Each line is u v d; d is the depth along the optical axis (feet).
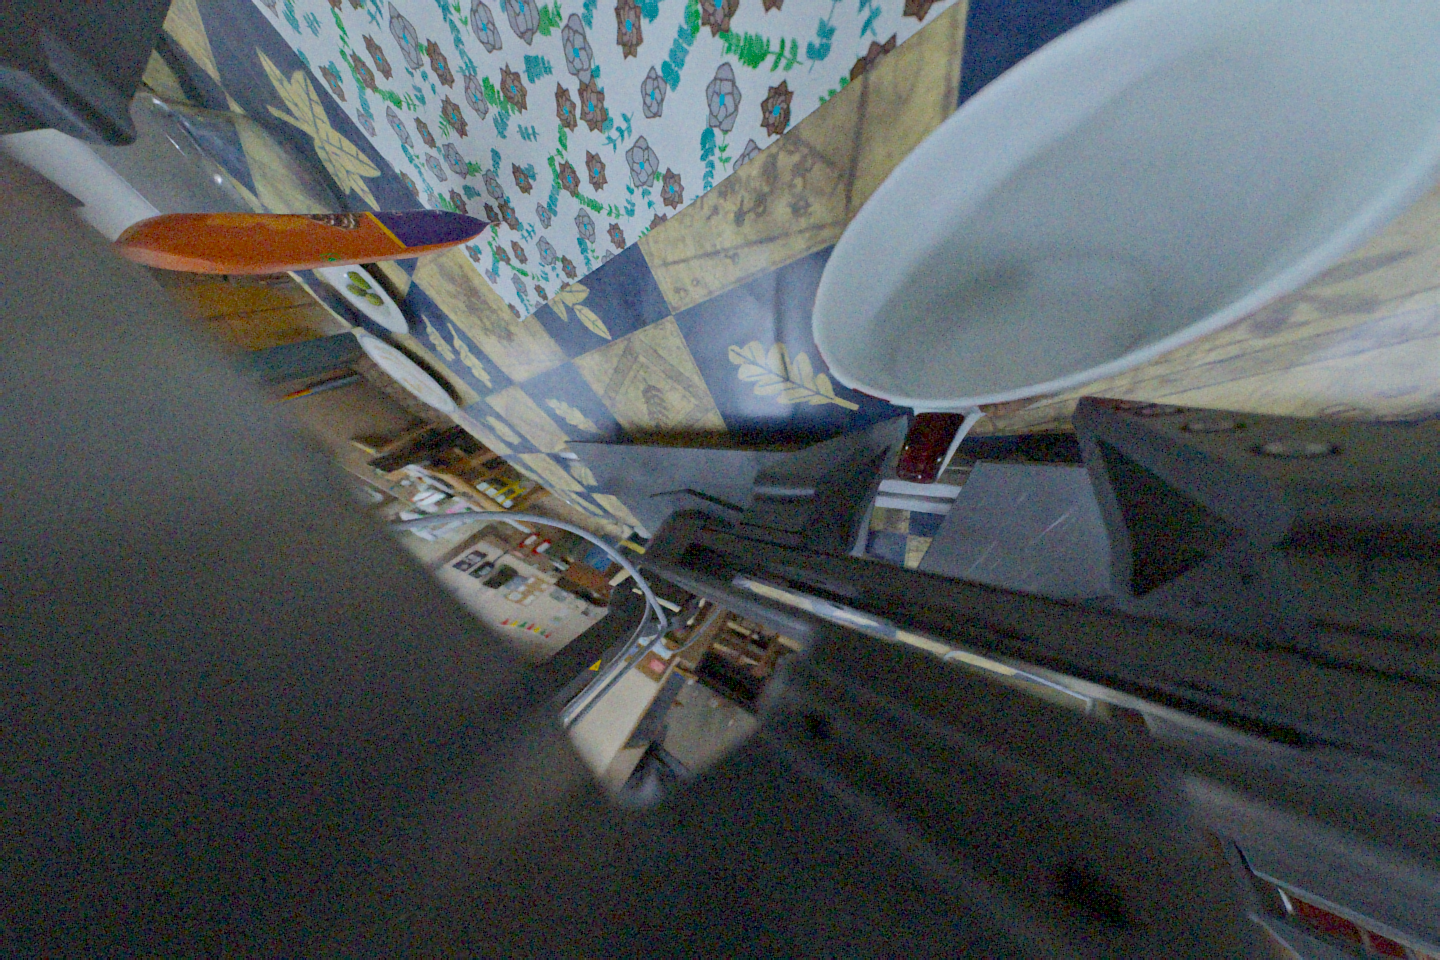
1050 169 0.231
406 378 1.854
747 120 0.401
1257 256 0.180
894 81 0.332
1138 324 0.322
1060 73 0.172
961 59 0.306
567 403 1.261
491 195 0.651
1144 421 0.194
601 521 2.843
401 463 6.910
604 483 1.502
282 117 0.729
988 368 0.421
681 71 0.392
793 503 0.259
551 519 0.576
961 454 0.658
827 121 0.374
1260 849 0.455
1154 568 0.194
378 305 1.206
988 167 0.228
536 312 0.892
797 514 0.246
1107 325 0.344
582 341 0.906
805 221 0.460
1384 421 0.372
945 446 0.296
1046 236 0.308
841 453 0.280
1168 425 0.181
